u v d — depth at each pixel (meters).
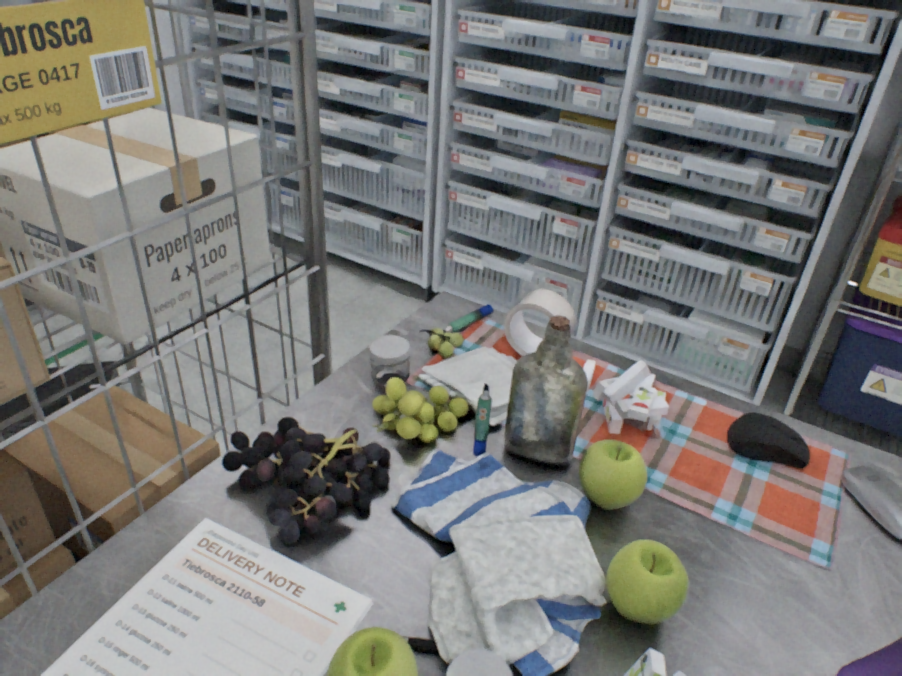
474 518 0.709
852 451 0.881
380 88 2.543
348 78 2.900
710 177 2.129
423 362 0.997
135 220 0.889
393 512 0.760
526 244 3.052
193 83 3.101
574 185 2.318
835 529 0.769
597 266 2.421
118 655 0.605
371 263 3.016
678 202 2.153
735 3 1.796
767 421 0.860
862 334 2.066
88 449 1.525
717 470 0.838
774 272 2.518
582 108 2.232
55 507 1.501
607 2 1.994
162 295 0.970
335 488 0.729
